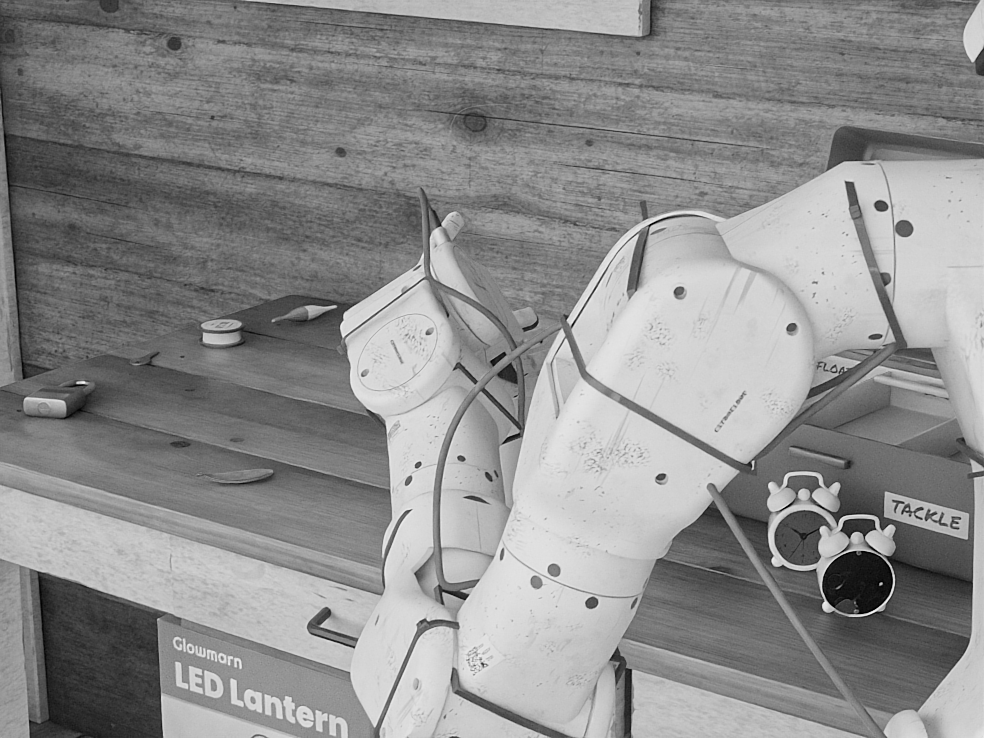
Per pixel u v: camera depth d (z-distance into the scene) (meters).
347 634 1.952
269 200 2.731
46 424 2.230
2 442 2.176
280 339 2.521
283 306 2.660
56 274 3.010
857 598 1.732
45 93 2.929
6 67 2.966
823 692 1.604
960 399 1.207
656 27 2.323
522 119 2.462
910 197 1.147
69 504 2.074
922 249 1.139
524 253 2.507
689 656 1.669
